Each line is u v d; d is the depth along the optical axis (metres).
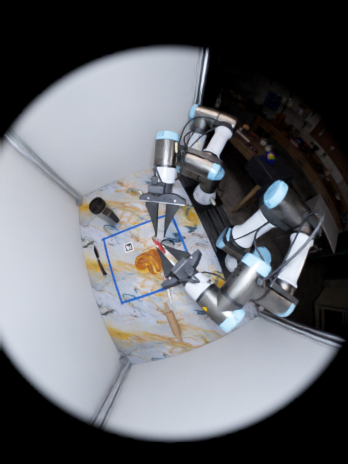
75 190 0.619
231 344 0.427
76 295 0.435
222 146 0.286
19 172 0.209
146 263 0.560
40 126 0.176
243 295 0.181
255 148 0.822
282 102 0.667
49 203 0.407
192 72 0.192
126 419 0.124
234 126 0.251
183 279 0.218
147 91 0.260
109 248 0.623
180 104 0.355
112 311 0.550
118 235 0.638
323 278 1.308
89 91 0.171
